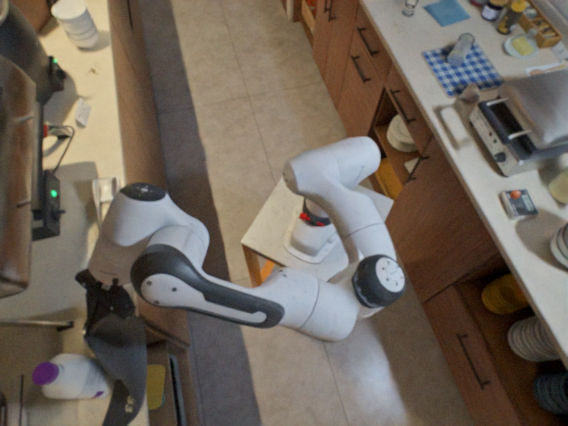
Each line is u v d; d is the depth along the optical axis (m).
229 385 1.713
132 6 2.485
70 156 1.216
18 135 0.880
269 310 0.623
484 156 1.227
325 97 2.499
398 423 1.650
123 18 2.031
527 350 1.239
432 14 1.535
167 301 0.566
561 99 1.091
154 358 1.367
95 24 1.394
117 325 0.835
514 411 1.271
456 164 1.215
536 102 1.086
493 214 1.132
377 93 1.711
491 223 1.119
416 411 1.671
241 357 1.766
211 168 2.240
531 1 1.520
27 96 0.962
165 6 2.904
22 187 0.837
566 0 1.426
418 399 1.693
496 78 1.378
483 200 1.153
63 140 1.244
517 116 1.108
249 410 1.668
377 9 1.556
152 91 2.512
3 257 0.727
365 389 1.709
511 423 1.301
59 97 1.328
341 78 2.110
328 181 0.891
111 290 0.683
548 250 1.081
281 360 1.762
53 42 1.453
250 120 2.407
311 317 0.682
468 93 1.298
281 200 1.299
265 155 2.285
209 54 2.673
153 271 0.545
